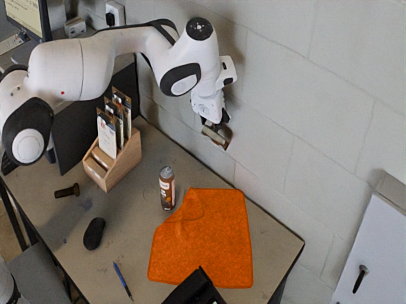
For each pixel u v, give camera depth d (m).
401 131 0.832
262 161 1.215
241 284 1.107
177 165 1.423
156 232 1.210
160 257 1.157
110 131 1.284
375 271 0.938
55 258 1.133
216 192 1.340
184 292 0.984
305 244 1.230
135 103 1.559
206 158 1.418
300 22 0.913
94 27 1.602
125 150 1.324
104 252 1.159
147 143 1.495
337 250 1.136
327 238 1.148
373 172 0.934
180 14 1.200
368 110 0.876
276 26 0.968
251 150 1.230
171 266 1.138
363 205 0.999
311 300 1.326
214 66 0.945
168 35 0.923
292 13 0.918
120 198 1.306
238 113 1.202
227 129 1.270
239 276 1.125
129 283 1.094
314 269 1.247
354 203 1.019
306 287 1.316
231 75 1.005
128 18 1.402
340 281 1.047
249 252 1.182
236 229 1.239
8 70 0.760
